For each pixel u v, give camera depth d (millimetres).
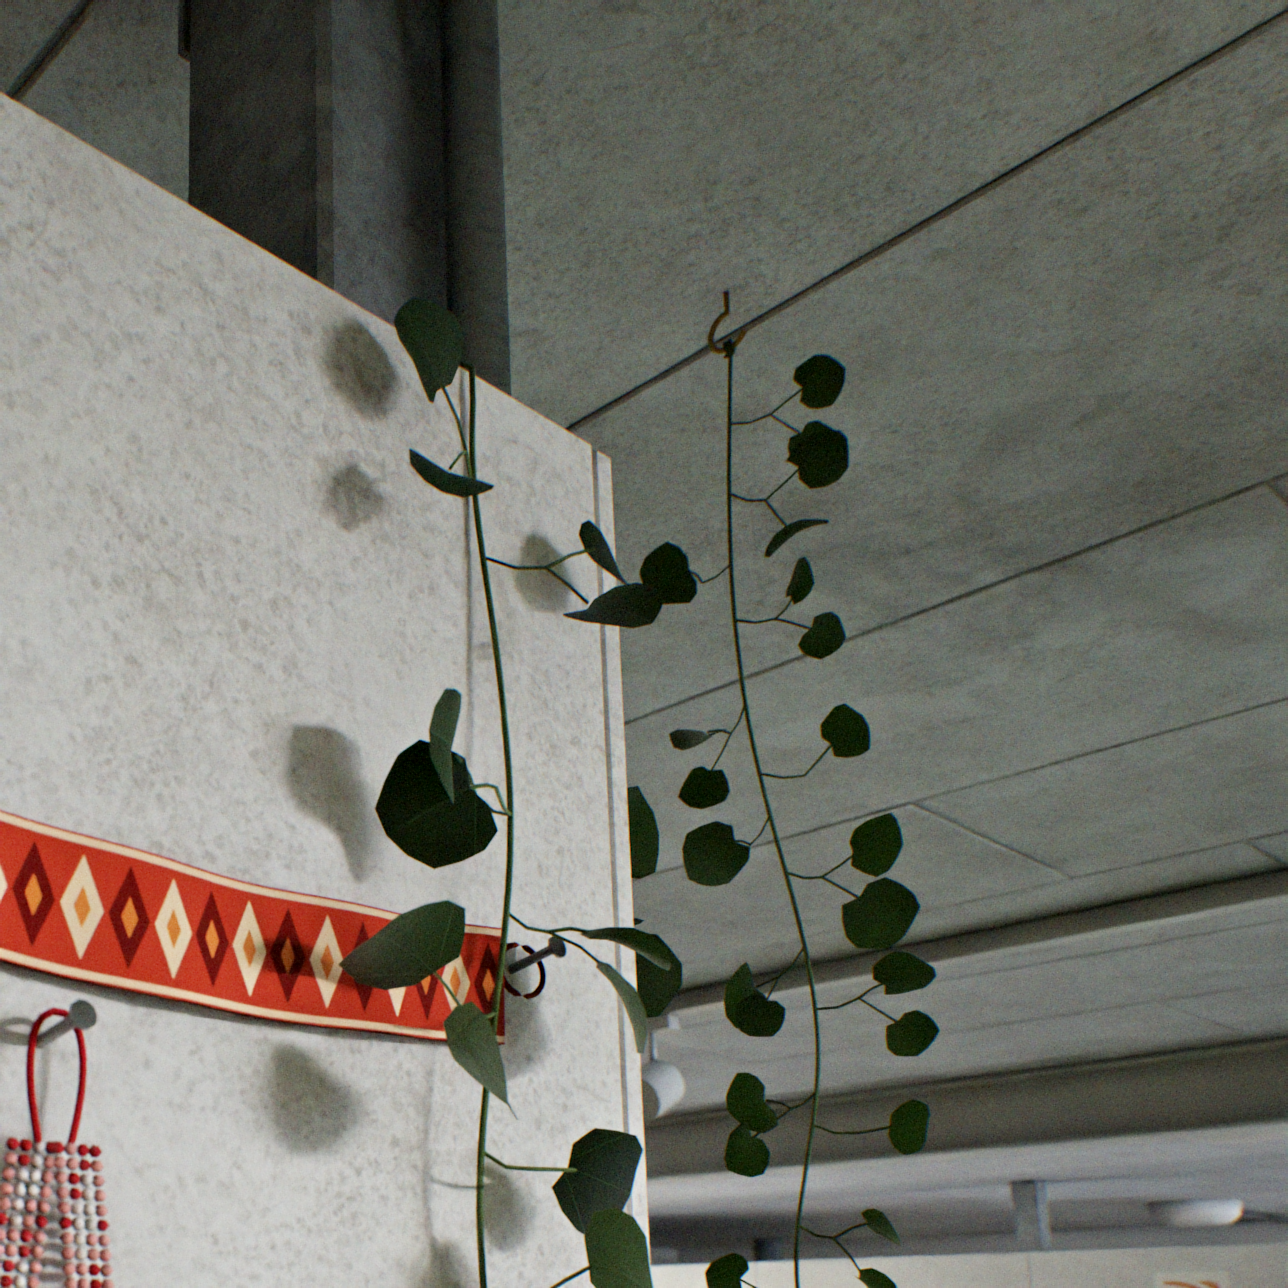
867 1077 3206
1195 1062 2901
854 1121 3436
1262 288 806
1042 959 2212
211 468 410
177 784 385
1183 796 1553
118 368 394
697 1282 6110
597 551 491
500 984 431
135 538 389
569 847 487
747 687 1303
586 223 763
